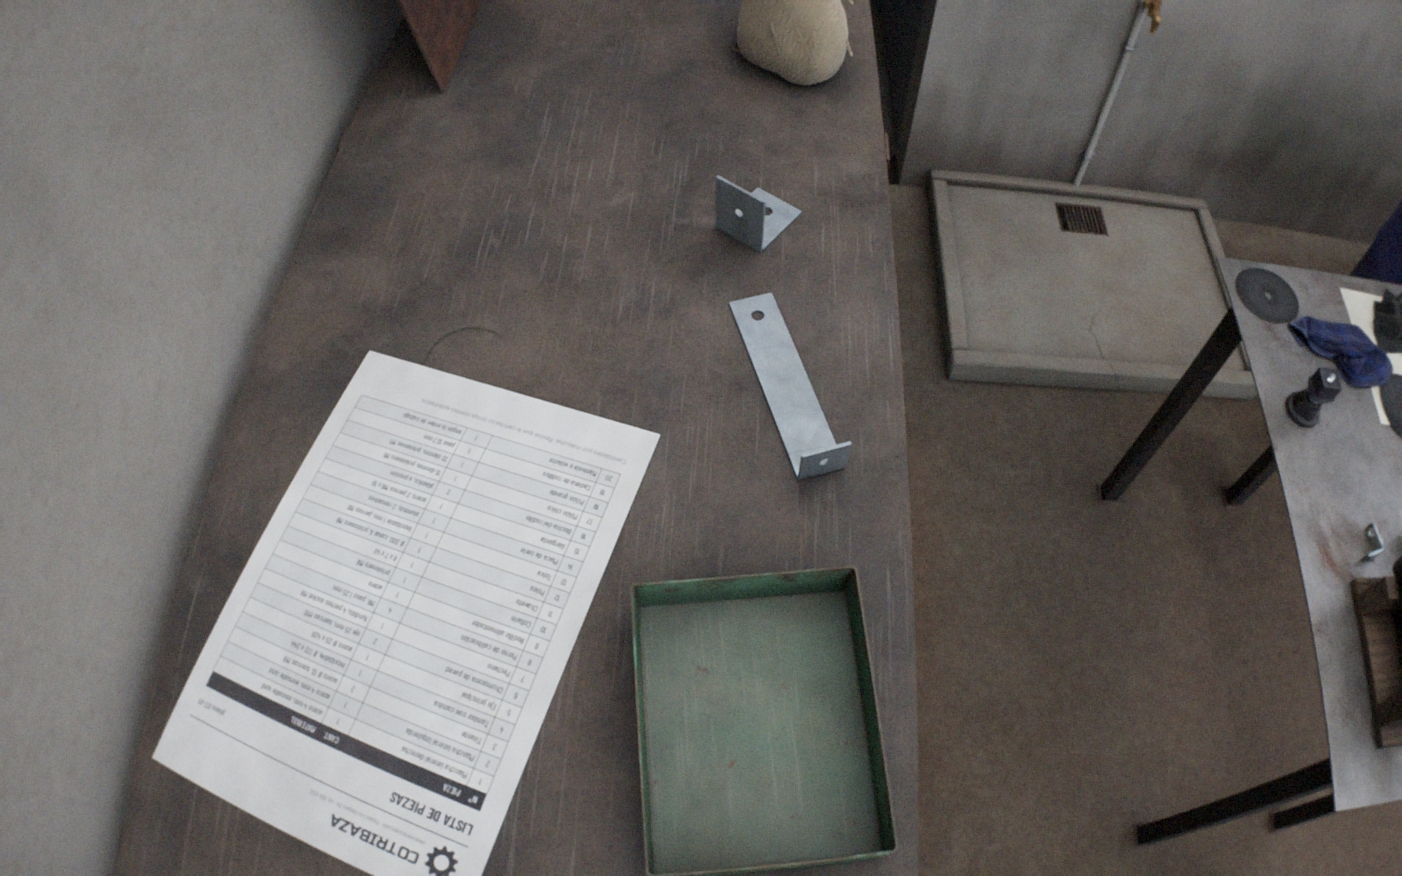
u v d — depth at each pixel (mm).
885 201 661
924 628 1958
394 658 485
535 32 771
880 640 494
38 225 379
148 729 457
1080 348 2270
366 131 705
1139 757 1799
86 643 436
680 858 433
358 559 514
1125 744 1815
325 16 677
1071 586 2004
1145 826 1675
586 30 771
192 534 555
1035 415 2236
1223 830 1704
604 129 700
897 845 406
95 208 427
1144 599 1985
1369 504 1219
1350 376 1323
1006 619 1966
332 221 653
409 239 642
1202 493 2124
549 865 431
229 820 434
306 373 582
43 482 400
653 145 690
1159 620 1958
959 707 1867
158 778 443
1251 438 2206
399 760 456
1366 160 2291
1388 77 2005
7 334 365
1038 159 2501
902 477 545
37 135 366
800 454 550
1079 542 2060
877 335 598
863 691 471
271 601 499
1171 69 2156
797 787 452
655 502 536
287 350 592
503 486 540
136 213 467
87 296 430
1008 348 2267
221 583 505
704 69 740
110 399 459
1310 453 1266
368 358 587
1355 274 1906
